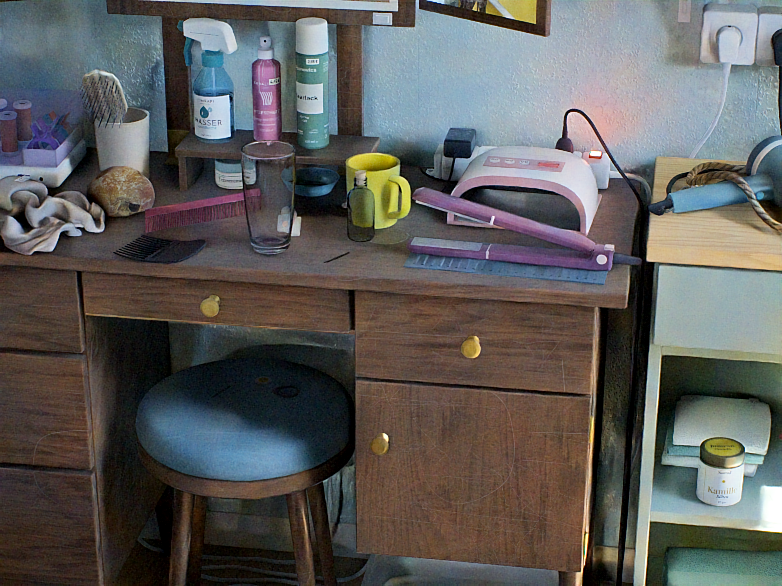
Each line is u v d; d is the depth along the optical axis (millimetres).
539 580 3110
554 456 2586
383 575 3107
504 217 2517
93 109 2765
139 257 2561
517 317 2510
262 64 2758
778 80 2788
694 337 2544
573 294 2460
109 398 2788
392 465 2637
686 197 2592
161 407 2781
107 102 2739
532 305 2499
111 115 2767
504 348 2532
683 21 2772
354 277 2506
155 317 2605
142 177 2722
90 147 2997
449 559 2684
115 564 2878
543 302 2473
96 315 2644
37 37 2966
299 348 3113
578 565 2651
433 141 2923
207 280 2568
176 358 3162
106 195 2690
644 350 3006
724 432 2796
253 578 3184
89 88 2722
